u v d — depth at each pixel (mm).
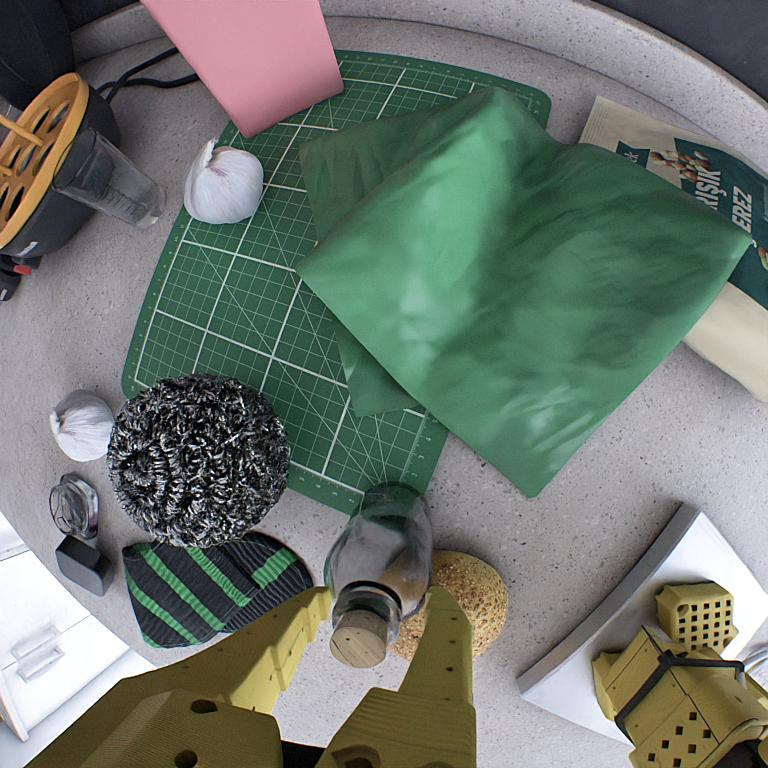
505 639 164
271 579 174
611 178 129
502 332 156
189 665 50
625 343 137
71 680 515
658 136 131
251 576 175
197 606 175
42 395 205
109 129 167
